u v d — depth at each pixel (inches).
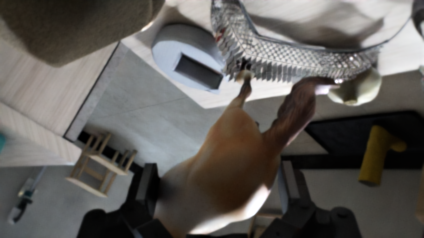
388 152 82.55
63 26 16.00
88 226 8.10
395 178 79.70
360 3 12.36
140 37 18.72
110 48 22.05
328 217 8.33
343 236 7.62
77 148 20.08
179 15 16.18
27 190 135.10
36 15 15.78
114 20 12.67
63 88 20.16
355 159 88.33
